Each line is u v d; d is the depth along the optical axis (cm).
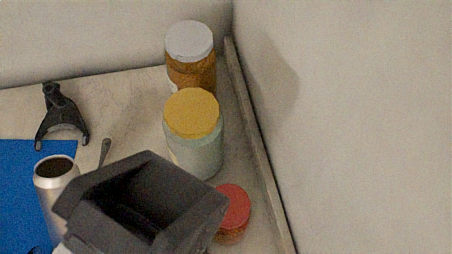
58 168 61.8
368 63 28.9
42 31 75.2
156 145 77.1
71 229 24.5
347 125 34.5
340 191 39.0
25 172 74.0
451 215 22.7
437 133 22.6
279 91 54.8
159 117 80.4
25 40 76.3
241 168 74.5
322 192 44.5
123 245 23.6
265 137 69.8
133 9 74.9
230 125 79.4
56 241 62.4
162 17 78.1
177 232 24.2
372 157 31.0
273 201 65.0
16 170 74.2
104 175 26.9
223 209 31.6
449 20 20.1
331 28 34.2
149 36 82.0
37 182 56.0
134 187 30.1
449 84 20.9
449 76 20.8
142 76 85.8
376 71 28.0
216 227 33.0
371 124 30.2
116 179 30.5
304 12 39.9
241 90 76.5
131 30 79.5
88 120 80.1
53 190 55.9
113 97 82.9
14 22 72.1
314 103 41.7
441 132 22.3
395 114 26.6
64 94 83.3
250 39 67.6
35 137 75.9
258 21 59.7
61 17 73.2
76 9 72.3
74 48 80.7
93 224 24.3
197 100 59.7
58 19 73.5
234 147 76.8
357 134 32.9
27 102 82.3
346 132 35.0
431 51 21.9
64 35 77.2
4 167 74.5
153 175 30.5
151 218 29.6
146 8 75.4
